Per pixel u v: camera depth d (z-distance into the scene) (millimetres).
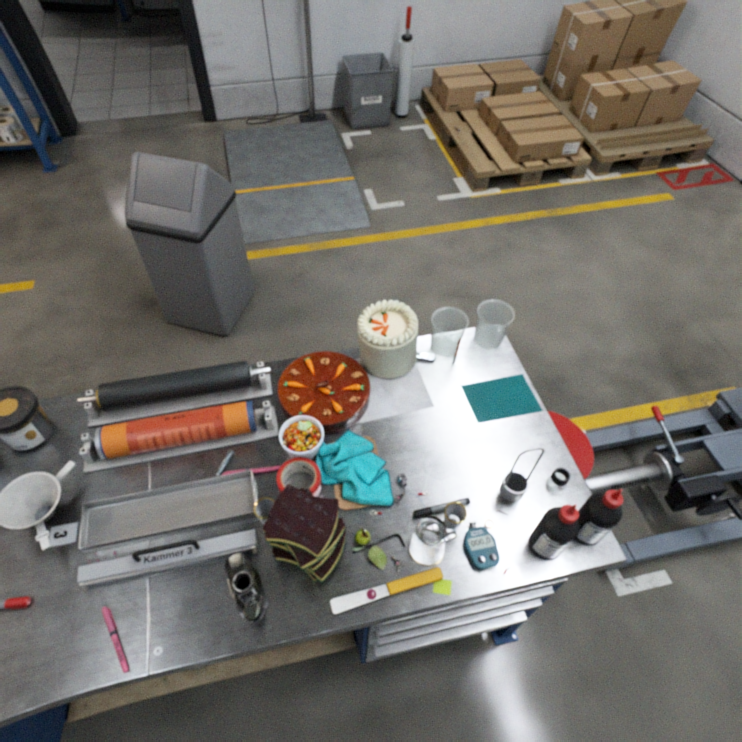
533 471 1279
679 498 1964
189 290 2522
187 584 1115
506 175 3655
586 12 3717
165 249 2351
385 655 1456
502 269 3071
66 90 4358
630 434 2287
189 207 2205
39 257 3110
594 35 3684
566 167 3653
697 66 3820
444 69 3941
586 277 3031
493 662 1837
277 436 1329
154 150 3825
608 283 3002
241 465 1283
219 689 1783
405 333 1342
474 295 2940
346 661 1837
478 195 3511
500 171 3462
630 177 3650
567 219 3359
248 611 1018
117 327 2777
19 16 3438
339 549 1110
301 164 3644
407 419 1366
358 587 1113
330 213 3358
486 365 1477
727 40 3634
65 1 5200
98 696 1621
